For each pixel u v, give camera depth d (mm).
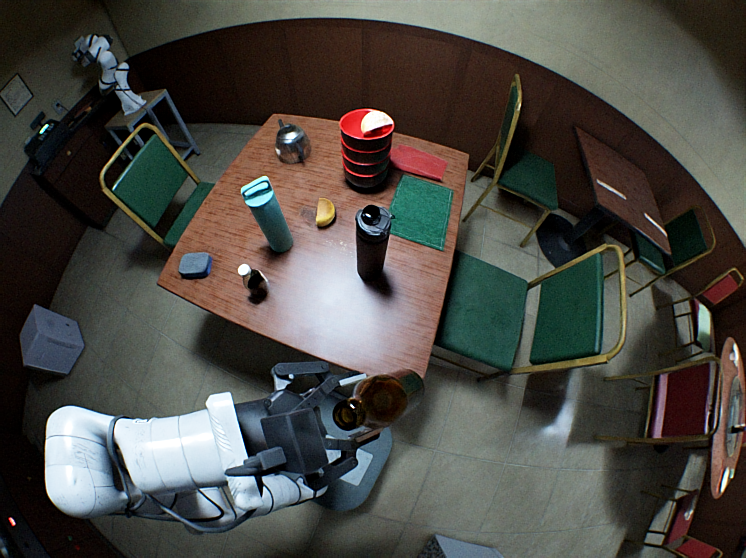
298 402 245
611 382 1235
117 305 1473
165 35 1203
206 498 298
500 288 1018
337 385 278
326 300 712
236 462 143
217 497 326
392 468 1153
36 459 774
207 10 1035
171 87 1770
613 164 998
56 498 64
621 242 1644
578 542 809
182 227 1148
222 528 137
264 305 708
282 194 849
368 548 969
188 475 148
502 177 1254
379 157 695
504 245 1618
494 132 1473
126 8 842
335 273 741
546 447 1133
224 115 2061
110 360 1321
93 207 1499
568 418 1184
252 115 2005
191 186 1851
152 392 1266
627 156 1035
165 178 1040
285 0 988
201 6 996
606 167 977
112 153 1766
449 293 1012
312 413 166
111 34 1014
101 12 746
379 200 834
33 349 870
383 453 935
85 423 125
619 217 855
